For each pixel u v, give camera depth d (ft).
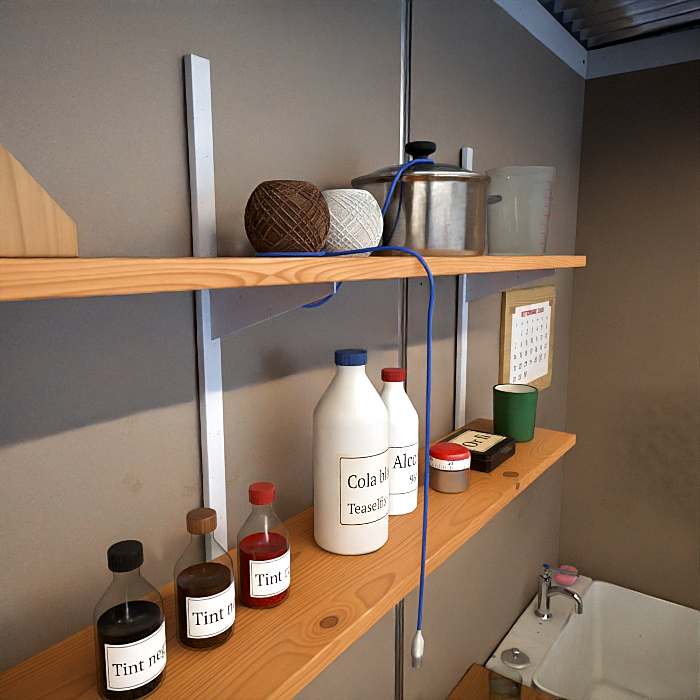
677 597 5.655
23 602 1.705
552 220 5.182
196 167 1.992
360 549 2.213
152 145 1.909
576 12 4.799
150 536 2.037
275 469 2.527
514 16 4.109
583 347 5.870
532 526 5.488
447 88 3.449
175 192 1.995
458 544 2.407
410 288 3.311
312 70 2.495
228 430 2.286
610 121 5.480
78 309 1.756
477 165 3.866
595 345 5.800
